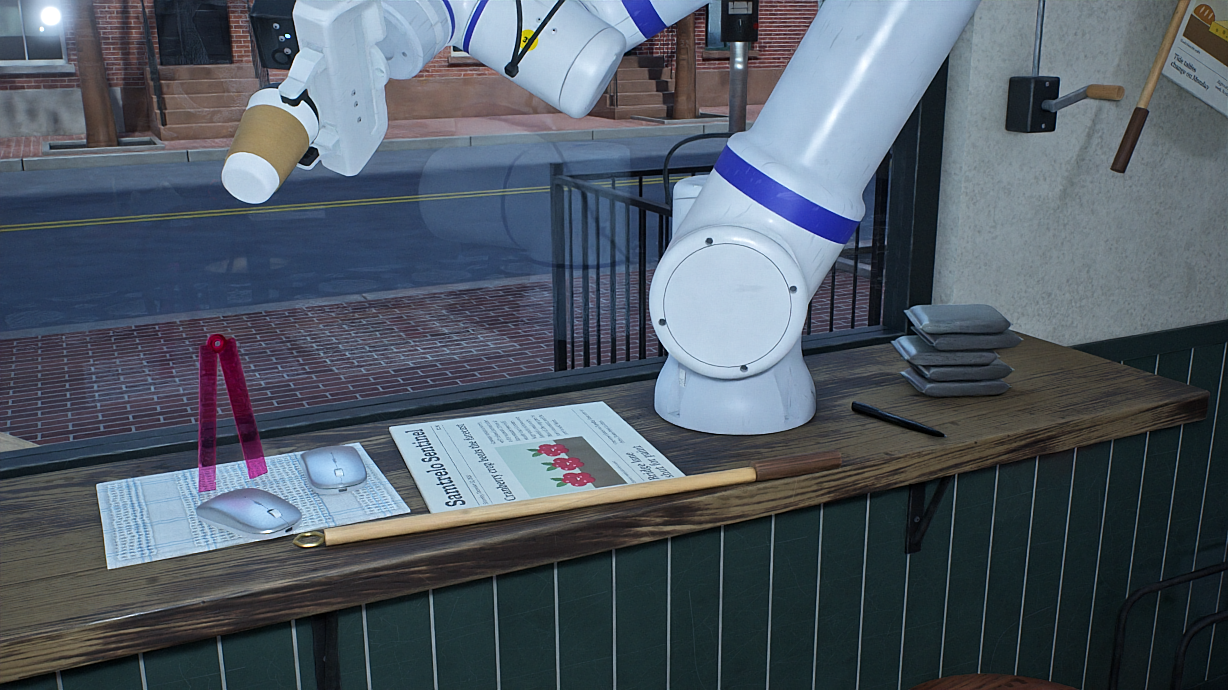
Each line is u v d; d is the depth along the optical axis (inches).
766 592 68.15
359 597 40.42
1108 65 69.96
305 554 41.04
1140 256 75.35
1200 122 74.72
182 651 53.42
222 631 38.53
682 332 44.82
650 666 65.71
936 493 69.31
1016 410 55.60
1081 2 67.79
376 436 52.80
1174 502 83.03
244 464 49.27
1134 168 73.11
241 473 48.28
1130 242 74.61
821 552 69.28
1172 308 77.99
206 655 53.98
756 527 66.60
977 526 74.65
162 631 37.63
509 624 60.87
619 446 50.60
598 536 44.18
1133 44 70.44
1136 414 56.19
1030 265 71.21
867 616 72.30
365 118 43.51
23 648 35.83
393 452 50.80
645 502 45.27
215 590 38.46
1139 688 86.73
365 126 43.76
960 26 42.44
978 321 56.59
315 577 39.54
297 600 39.43
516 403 57.25
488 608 60.07
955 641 76.45
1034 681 53.68
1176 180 75.07
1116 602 82.94
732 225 43.81
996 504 74.92
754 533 66.64
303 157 41.52
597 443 50.99
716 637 67.32
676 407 54.54
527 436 51.93
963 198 67.52
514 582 60.37
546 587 61.32
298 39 39.53
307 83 39.42
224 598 38.28
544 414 54.84
